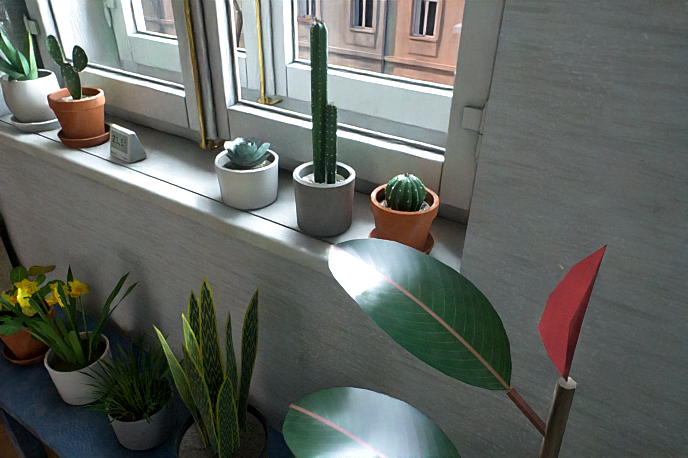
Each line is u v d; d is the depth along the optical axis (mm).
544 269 570
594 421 621
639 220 492
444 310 410
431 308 410
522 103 505
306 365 904
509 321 626
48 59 1143
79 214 1130
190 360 703
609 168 487
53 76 1073
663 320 522
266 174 786
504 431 710
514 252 581
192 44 855
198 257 944
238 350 1010
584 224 523
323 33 630
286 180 906
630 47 436
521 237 568
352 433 558
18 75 1023
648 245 498
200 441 852
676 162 454
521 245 572
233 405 756
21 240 1382
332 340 833
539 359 626
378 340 772
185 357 704
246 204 800
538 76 486
